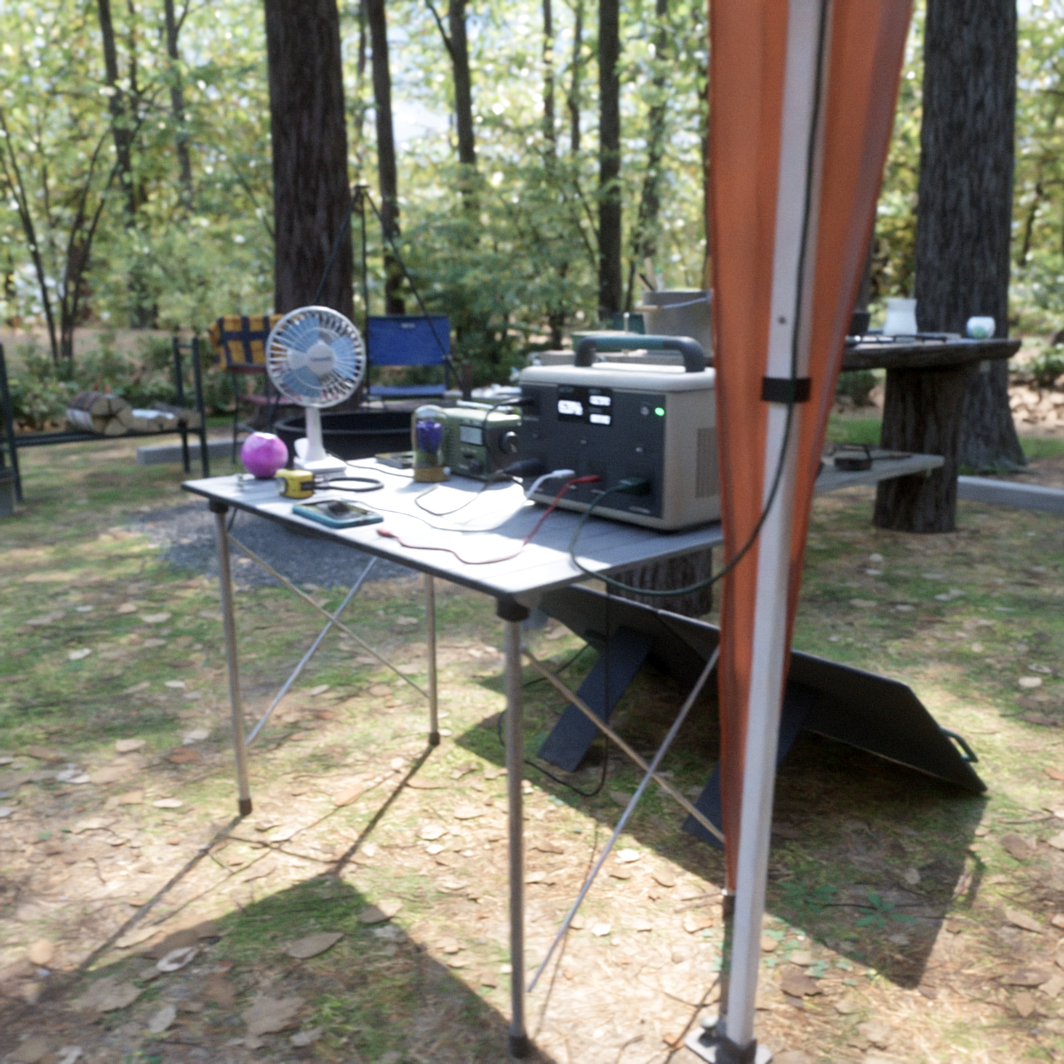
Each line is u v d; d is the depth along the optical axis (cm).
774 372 92.0
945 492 382.5
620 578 282.0
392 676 237.9
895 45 81.7
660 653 213.8
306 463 164.3
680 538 117.8
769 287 93.8
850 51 85.2
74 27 2696.4
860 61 85.5
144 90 2806.6
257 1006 124.0
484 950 135.1
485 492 149.0
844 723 184.8
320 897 147.6
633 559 108.1
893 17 81.1
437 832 166.0
